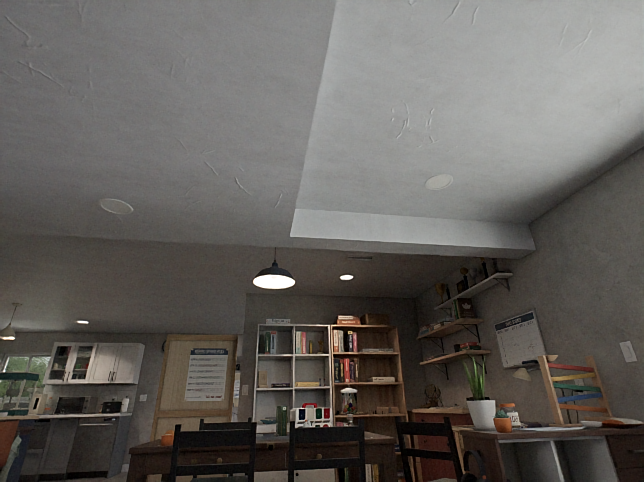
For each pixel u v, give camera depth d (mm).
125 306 5216
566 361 2542
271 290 4652
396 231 2734
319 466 1883
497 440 1761
